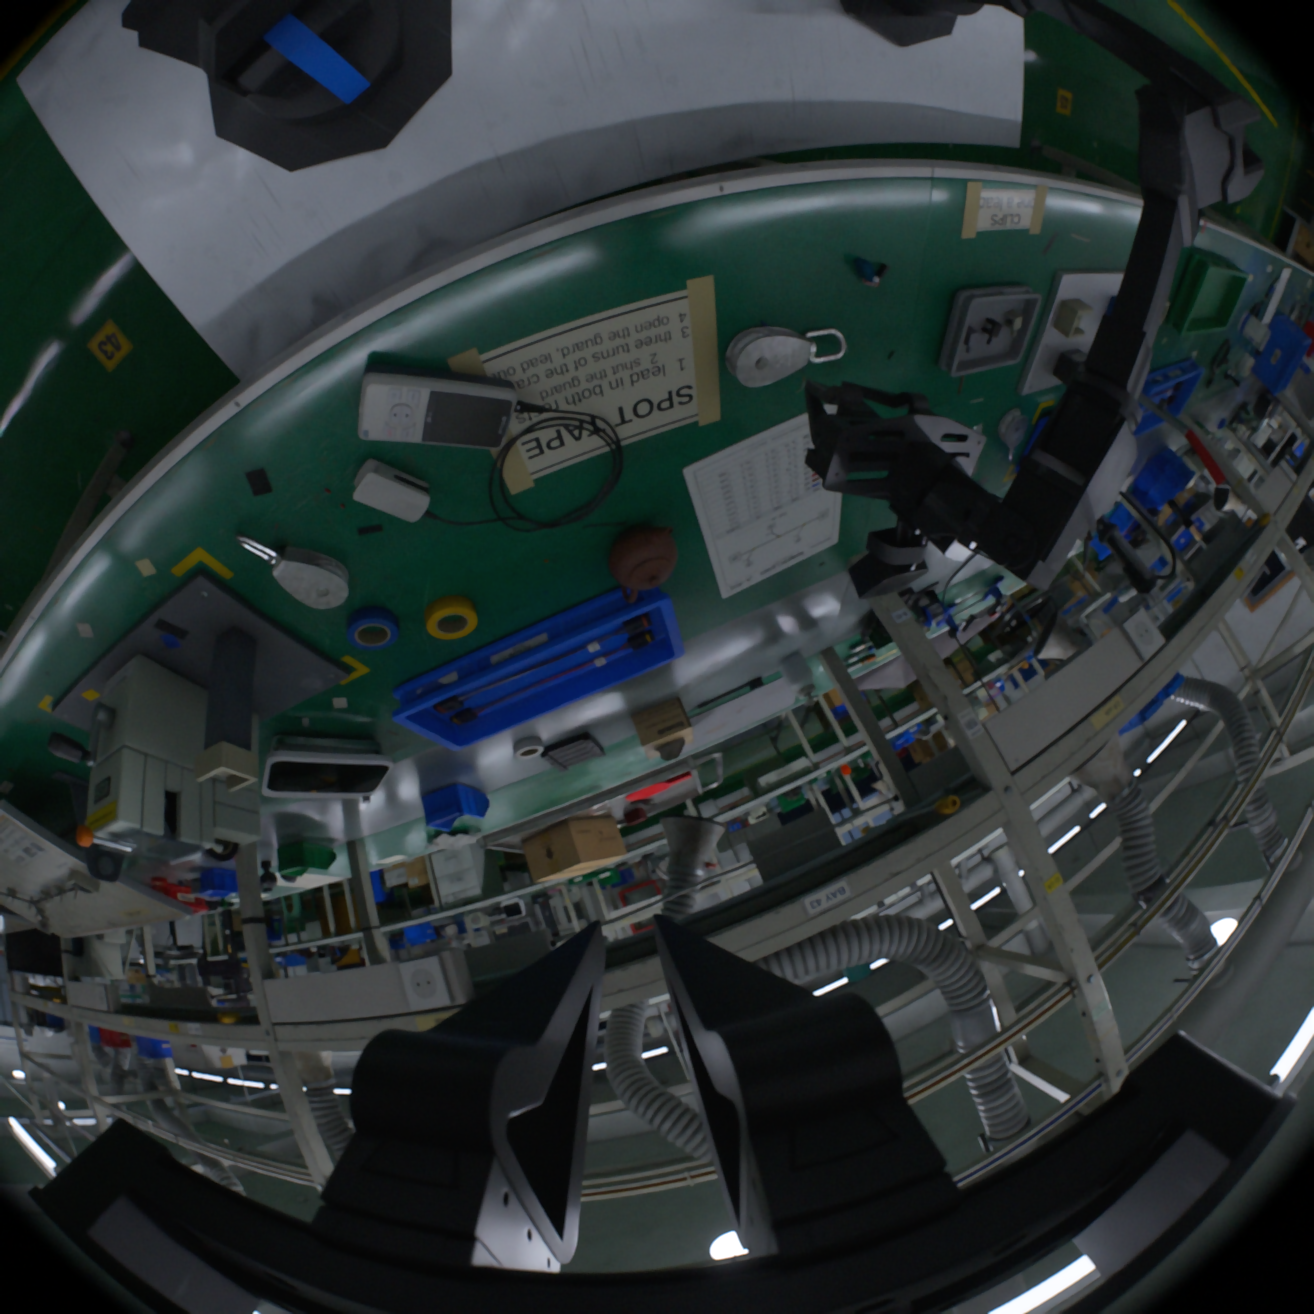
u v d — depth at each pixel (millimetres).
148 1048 720
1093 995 390
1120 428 155
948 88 269
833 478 277
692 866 1084
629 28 213
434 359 318
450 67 204
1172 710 4952
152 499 283
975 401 559
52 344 440
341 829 1057
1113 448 162
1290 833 1194
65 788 485
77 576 280
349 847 1152
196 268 249
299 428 312
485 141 278
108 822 278
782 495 602
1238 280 349
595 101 272
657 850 3733
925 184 280
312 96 152
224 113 148
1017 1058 602
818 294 370
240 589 403
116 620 343
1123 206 281
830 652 1153
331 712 637
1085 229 321
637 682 918
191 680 448
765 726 4893
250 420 285
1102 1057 332
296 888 1455
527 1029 59
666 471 505
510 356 340
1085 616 3627
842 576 863
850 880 584
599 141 308
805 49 242
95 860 459
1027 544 200
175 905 604
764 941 570
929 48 224
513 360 344
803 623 974
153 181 159
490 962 958
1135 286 124
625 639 751
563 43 215
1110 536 804
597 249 289
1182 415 797
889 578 310
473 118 256
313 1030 582
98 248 377
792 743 6272
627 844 6959
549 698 775
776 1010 57
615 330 351
